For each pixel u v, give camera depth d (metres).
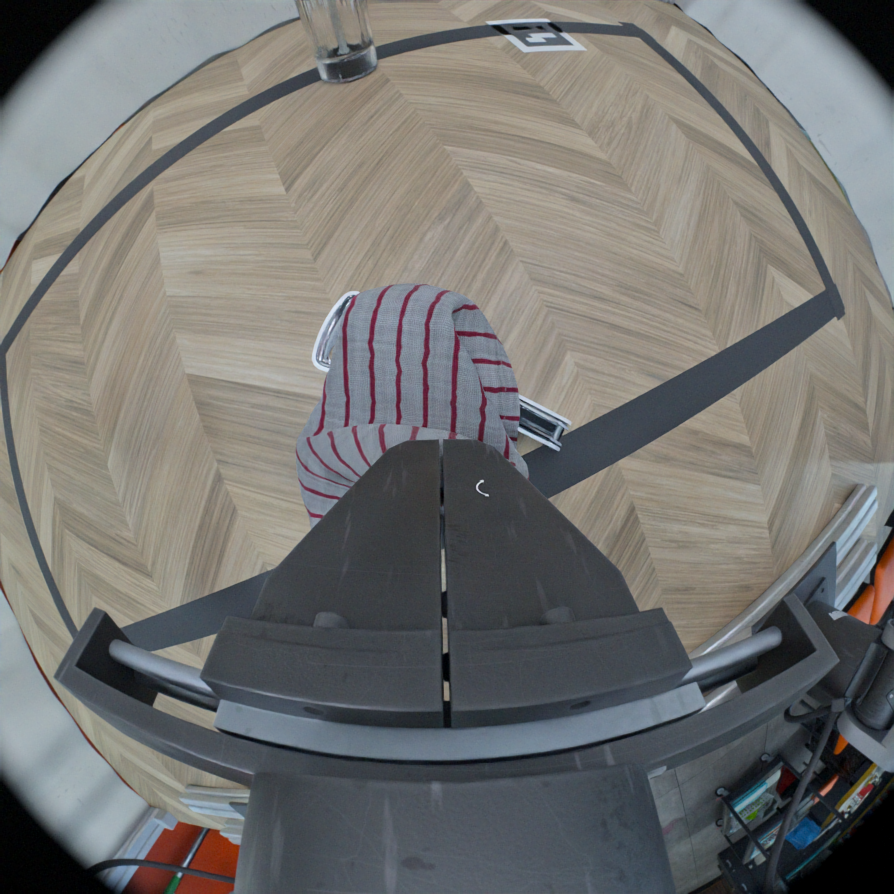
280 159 0.214
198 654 0.224
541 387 0.223
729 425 0.226
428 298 0.179
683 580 0.228
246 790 0.226
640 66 0.215
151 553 0.221
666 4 0.209
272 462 0.221
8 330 0.209
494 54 0.213
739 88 0.216
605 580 0.062
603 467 0.225
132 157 0.208
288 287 0.218
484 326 0.200
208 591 0.223
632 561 0.227
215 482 0.221
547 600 0.059
